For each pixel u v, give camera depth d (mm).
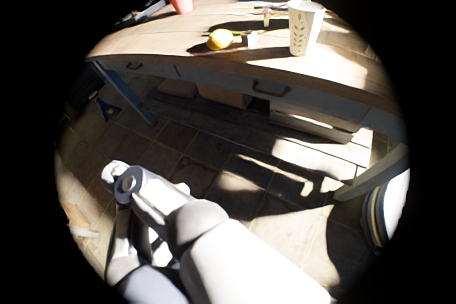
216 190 1063
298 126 861
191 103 1139
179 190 61
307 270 772
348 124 683
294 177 1015
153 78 1828
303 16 254
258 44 389
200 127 1021
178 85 1192
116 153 1377
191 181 1124
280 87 437
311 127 820
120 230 59
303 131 878
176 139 1321
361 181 631
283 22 432
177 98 1193
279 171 1050
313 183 976
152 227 51
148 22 674
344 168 750
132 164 1284
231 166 1125
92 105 1863
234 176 1087
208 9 592
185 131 1344
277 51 362
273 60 347
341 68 304
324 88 316
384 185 674
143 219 53
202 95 1086
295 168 1040
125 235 55
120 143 1425
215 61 395
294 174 1023
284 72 332
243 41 390
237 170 1103
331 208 890
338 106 393
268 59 351
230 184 1065
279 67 332
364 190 657
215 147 1219
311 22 261
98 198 1193
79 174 1355
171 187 63
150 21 675
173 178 1159
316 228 859
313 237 841
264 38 399
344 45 341
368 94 272
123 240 53
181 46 456
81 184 1297
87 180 1302
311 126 814
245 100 964
